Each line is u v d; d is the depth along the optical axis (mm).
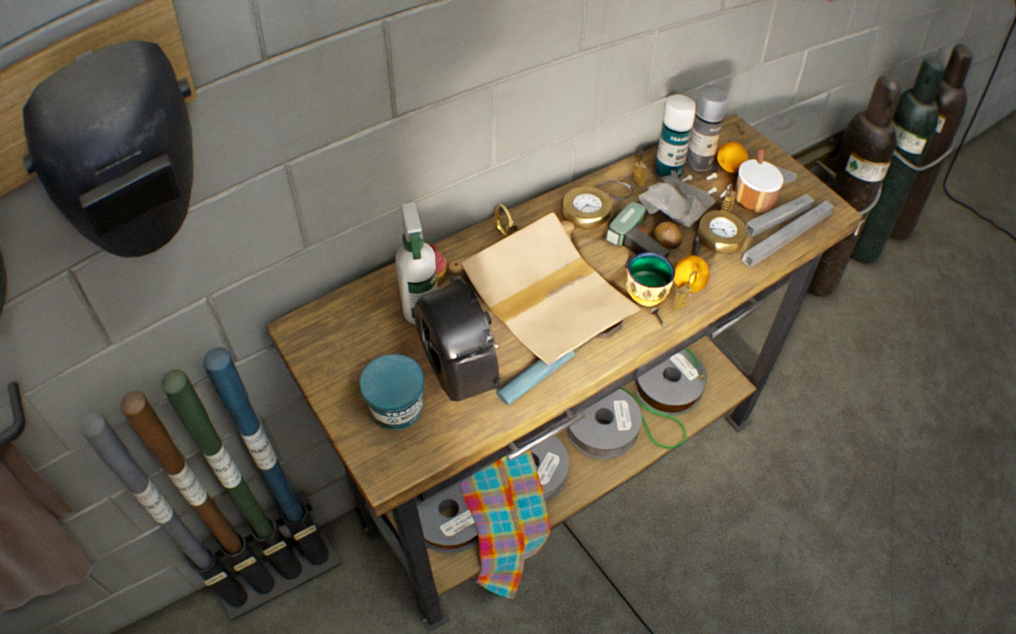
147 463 1486
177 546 1754
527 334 1394
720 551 2060
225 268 1281
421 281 1319
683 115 1522
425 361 1363
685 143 1587
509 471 1918
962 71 2219
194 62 978
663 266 1442
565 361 1353
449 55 1249
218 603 1938
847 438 2283
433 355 1359
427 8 1154
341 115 1209
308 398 1312
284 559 1880
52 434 1265
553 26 1333
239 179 1173
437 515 1845
